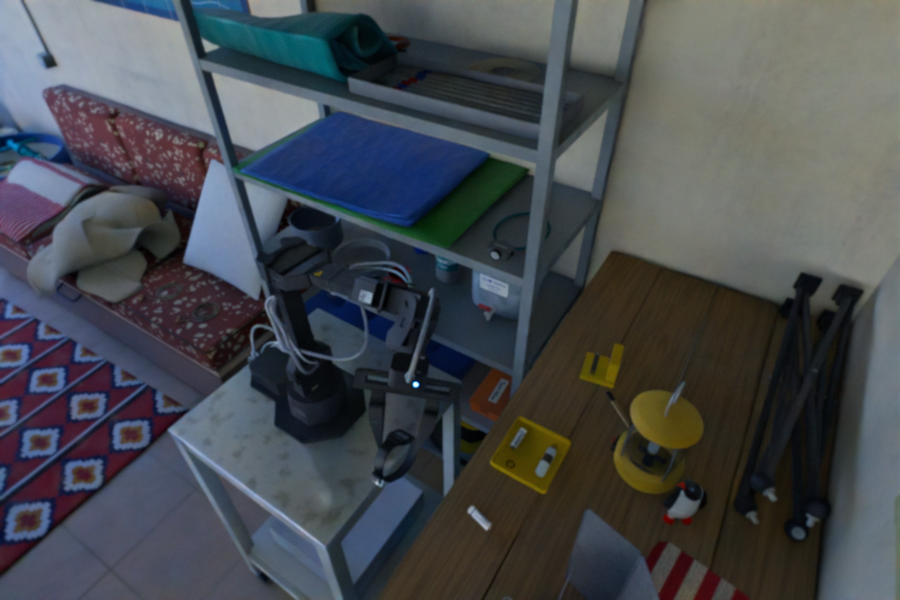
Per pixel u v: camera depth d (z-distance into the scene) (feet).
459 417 4.597
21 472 6.710
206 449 3.864
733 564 3.055
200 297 7.041
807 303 4.150
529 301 4.195
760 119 3.981
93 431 7.137
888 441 2.872
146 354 7.735
